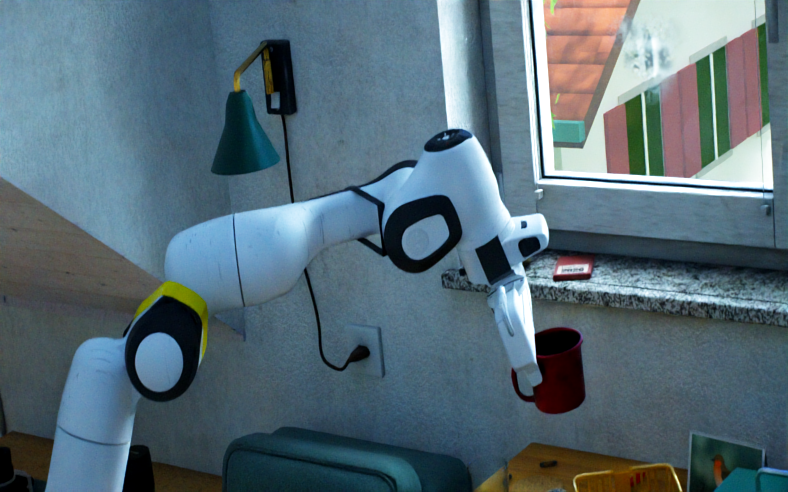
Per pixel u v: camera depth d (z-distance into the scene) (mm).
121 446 2444
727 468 2823
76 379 2425
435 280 3262
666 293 2942
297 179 3419
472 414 3280
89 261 3465
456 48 3174
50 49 3120
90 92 3206
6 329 4091
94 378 2414
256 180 3487
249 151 3069
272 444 3279
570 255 3201
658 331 2986
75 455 2421
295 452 3239
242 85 3452
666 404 3009
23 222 3339
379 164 3282
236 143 3072
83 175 3202
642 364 3021
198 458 3780
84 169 3204
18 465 3952
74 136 3179
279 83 3359
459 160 2395
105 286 3628
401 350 3353
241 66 3125
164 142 3375
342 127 3318
